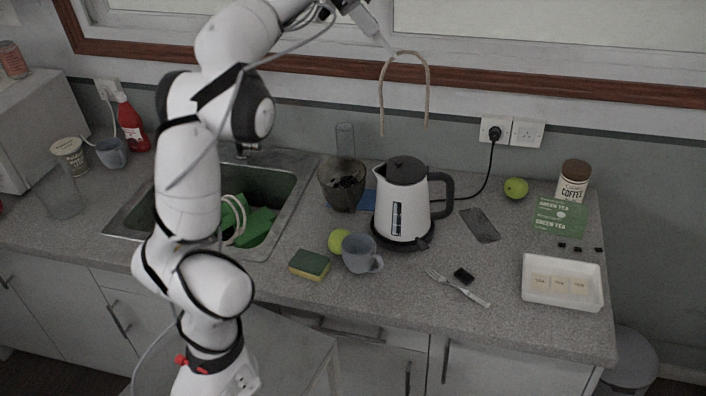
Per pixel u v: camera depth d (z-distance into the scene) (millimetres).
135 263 976
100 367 2002
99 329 1789
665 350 1963
